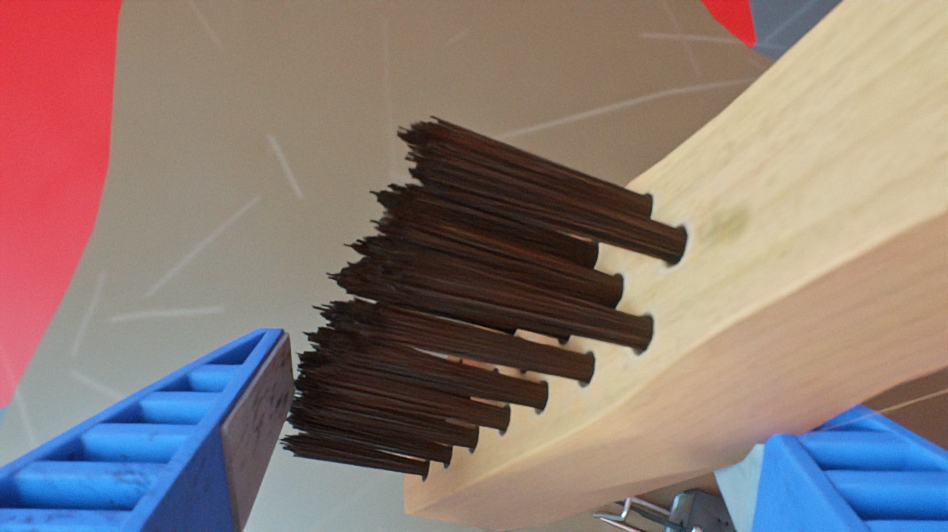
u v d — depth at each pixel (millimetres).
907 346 78
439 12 513
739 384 88
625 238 88
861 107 68
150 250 444
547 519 154
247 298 437
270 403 123
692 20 521
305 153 471
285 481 403
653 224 88
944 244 61
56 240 443
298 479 404
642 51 510
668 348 87
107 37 492
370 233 455
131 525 80
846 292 70
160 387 112
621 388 94
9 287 432
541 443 112
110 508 91
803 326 76
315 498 401
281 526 395
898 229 61
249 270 443
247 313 434
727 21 523
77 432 99
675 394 91
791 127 76
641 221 88
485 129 483
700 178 90
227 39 496
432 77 495
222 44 495
